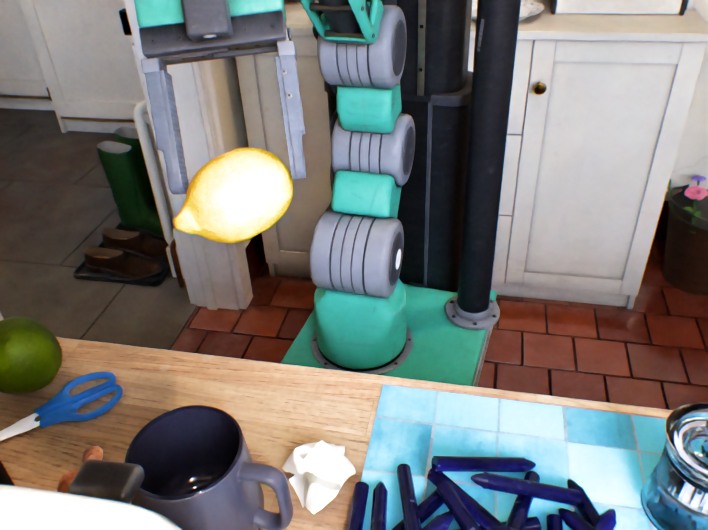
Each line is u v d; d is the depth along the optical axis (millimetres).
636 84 1644
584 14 1705
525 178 1848
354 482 511
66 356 646
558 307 2083
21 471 533
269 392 594
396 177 889
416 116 954
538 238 1963
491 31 777
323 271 883
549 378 1840
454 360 973
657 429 540
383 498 481
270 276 2289
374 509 471
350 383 599
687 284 2096
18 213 2739
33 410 589
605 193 1833
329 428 557
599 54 1613
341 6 676
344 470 494
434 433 546
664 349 1905
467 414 562
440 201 1024
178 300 2197
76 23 3035
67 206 2772
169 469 485
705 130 2124
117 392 594
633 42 1581
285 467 515
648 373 1828
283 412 574
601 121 1717
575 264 1989
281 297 2187
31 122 3578
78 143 3315
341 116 855
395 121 869
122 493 322
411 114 955
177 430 468
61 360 607
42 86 3569
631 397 1758
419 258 1101
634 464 513
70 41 3096
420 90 930
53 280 2324
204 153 1807
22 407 592
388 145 868
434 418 560
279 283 2263
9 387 570
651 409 559
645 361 1868
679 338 1941
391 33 753
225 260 2022
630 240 1903
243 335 2034
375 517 463
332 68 786
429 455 528
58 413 575
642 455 520
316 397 587
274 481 415
